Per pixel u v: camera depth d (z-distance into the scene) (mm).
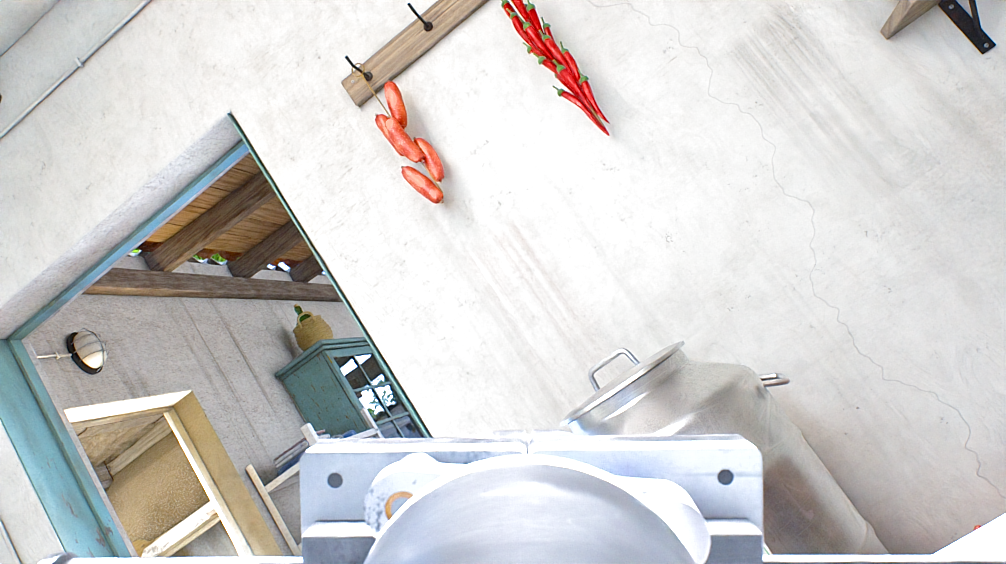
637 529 91
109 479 6038
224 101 1717
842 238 1345
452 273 1544
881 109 1339
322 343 3940
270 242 4232
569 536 81
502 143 1529
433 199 1460
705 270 1407
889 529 1300
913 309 1307
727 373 1091
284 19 1684
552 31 1511
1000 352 1268
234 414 3509
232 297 4114
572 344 1468
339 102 1635
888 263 1322
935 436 1288
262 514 3238
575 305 1471
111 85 1805
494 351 1511
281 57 1682
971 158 1295
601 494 99
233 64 1715
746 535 126
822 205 1357
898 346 1311
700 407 1022
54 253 1826
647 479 122
